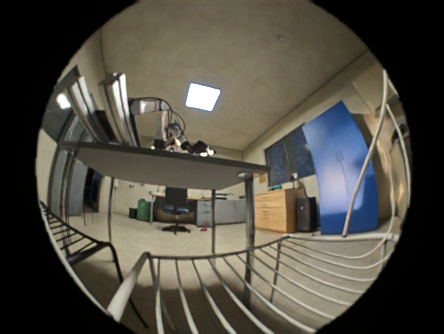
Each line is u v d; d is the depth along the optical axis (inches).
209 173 18.27
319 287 8.89
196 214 105.69
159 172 17.89
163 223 98.55
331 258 17.55
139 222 79.72
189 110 97.09
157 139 25.23
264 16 18.45
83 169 38.36
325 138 47.96
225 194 131.50
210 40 37.57
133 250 28.28
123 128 7.61
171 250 39.29
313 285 10.64
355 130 29.08
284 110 93.10
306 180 75.21
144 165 14.43
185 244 50.18
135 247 31.54
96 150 8.54
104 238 25.41
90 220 34.03
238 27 28.66
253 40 36.48
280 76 59.49
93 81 25.05
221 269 27.80
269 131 123.71
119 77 3.69
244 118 109.55
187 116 104.79
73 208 23.60
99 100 41.88
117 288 6.37
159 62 46.25
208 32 31.97
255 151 147.30
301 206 58.85
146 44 29.44
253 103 89.57
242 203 131.79
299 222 57.21
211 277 22.75
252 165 16.36
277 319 4.97
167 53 41.38
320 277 12.14
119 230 43.46
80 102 2.88
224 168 15.87
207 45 40.89
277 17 16.78
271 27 25.00
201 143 26.93
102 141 8.92
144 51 33.87
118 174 20.24
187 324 4.75
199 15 19.62
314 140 55.45
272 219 70.09
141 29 16.93
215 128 126.04
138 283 12.01
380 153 20.06
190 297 12.97
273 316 6.07
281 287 14.63
